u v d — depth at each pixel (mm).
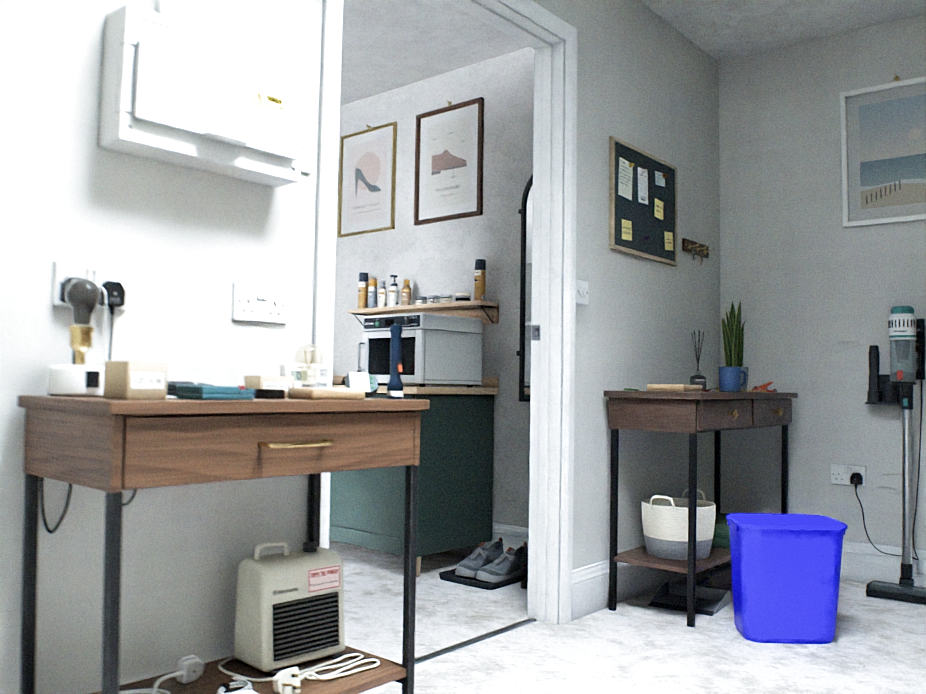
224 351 1776
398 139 4313
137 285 1624
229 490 1778
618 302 3095
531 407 2852
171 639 1661
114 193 1589
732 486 3751
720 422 2859
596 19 3020
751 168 3764
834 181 3515
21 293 1450
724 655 2428
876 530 3334
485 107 3928
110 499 1204
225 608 1762
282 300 1888
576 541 2840
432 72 4109
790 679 2222
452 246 4023
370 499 3520
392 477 3439
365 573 3435
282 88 1795
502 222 3825
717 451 3647
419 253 4169
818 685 2174
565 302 2795
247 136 1703
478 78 3967
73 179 1527
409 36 3679
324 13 1997
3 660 1409
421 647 2476
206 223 1747
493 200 3867
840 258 3485
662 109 3418
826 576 2526
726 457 3777
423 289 4138
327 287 1979
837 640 2572
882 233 3377
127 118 1516
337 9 2019
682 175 3550
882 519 3321
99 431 1233
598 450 2963
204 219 1744
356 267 4479
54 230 1498
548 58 2862
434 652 2420
